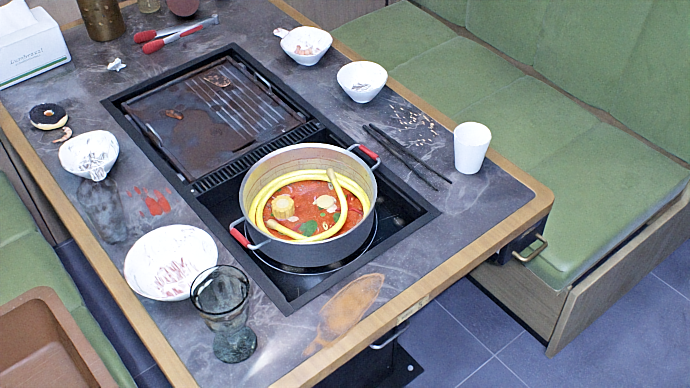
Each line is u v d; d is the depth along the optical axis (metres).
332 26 2.453
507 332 1.956
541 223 1.346
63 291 1.573
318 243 1.198
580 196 1.733
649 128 1.852
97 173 1.314
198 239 1.189
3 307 1.361
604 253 1.673
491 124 1.930
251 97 1.570
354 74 1.545
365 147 1.362
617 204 1.706
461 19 2.268
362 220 1.226
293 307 1.146
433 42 2.242
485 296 2.044
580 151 1.858
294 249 1.212
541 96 2.026
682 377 1.844
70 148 1.388
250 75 1.614
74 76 1.619
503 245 1.263
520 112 1.970
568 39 1.932
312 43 1.659
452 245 1.234
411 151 1.409
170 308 1.153
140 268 1.163
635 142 1.881
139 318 1.140
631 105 1.865
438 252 1.223
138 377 1.885
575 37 1.910
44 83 1.603
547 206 1.297
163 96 1.581
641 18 1.744
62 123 1.480
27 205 2.054
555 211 1.705
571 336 1.872
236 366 1.074
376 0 2.511
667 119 1.789
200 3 1.835
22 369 1.421
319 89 1.561
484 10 2.144
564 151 1.863
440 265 1.202
